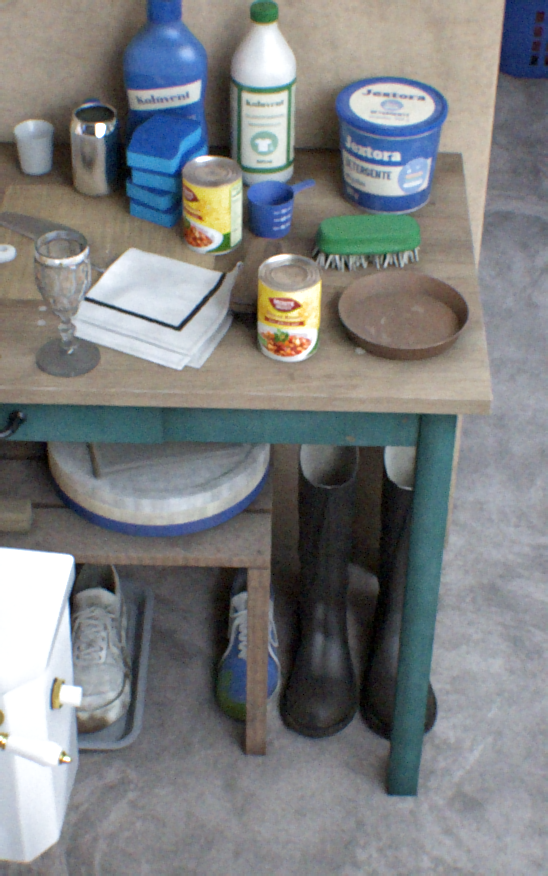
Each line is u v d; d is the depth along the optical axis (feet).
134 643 9.374
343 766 8.782
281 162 8.032
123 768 8.748
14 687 5.780
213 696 9.118
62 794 6.522
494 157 13.186
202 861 8.330
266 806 8.585
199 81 7.838
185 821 8.507
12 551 6.134
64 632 6.255
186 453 8.125
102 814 8.529
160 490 8.005
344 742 8.900
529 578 9.810
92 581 9.436
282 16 7.969
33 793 6.234
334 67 8.126
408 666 8.076
